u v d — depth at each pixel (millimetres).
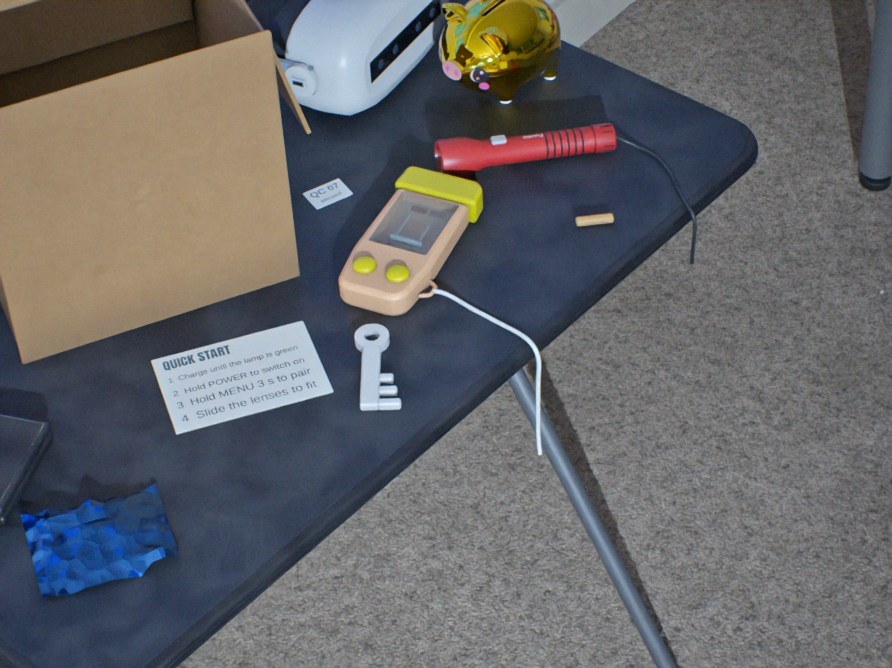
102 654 1363
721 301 2666
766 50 3057
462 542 2390
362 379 1532
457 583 2346
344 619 2315
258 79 1490
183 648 1368
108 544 1421
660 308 2661
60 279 1532
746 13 3129
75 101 1436
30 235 1494
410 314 1591
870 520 2385
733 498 2420
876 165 2776
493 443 2502
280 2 1905
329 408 1521
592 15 3076
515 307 1591
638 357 2598
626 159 1716
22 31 1609
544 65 1758
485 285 1611
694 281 2696
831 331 2617
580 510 2105
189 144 1502
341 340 1573
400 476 2469
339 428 1506
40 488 1475
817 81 2998
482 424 2526
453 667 2259
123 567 1411
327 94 1721
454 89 1796
